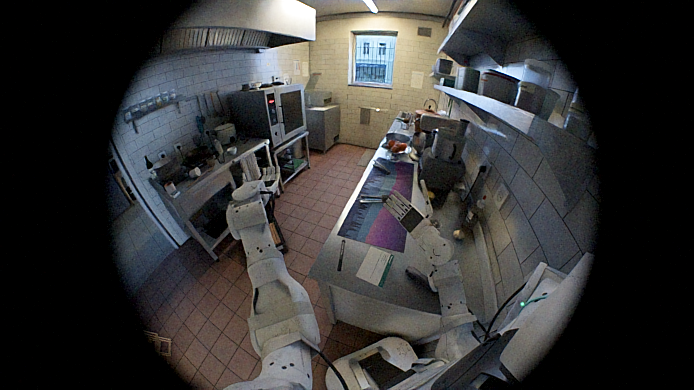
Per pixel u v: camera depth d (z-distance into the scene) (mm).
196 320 949
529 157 424
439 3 1402
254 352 887
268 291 313
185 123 1300
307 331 255
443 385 96
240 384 113
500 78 353
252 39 1550
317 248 1693
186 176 1118
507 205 526
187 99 1224
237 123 1899
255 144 1675
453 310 361
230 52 1463
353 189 2502
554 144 202
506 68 553
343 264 619
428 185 1001
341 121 3586
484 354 110
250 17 867
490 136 747
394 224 786
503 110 239
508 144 568
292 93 2080
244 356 845
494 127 704
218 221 1613
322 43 2682
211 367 703
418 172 1058
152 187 1094
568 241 221
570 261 200
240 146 1645
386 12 2049
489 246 588
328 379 607
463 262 619
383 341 775
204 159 1279
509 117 219
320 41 2665
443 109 2183
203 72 1272
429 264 471
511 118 213
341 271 595
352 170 2929
